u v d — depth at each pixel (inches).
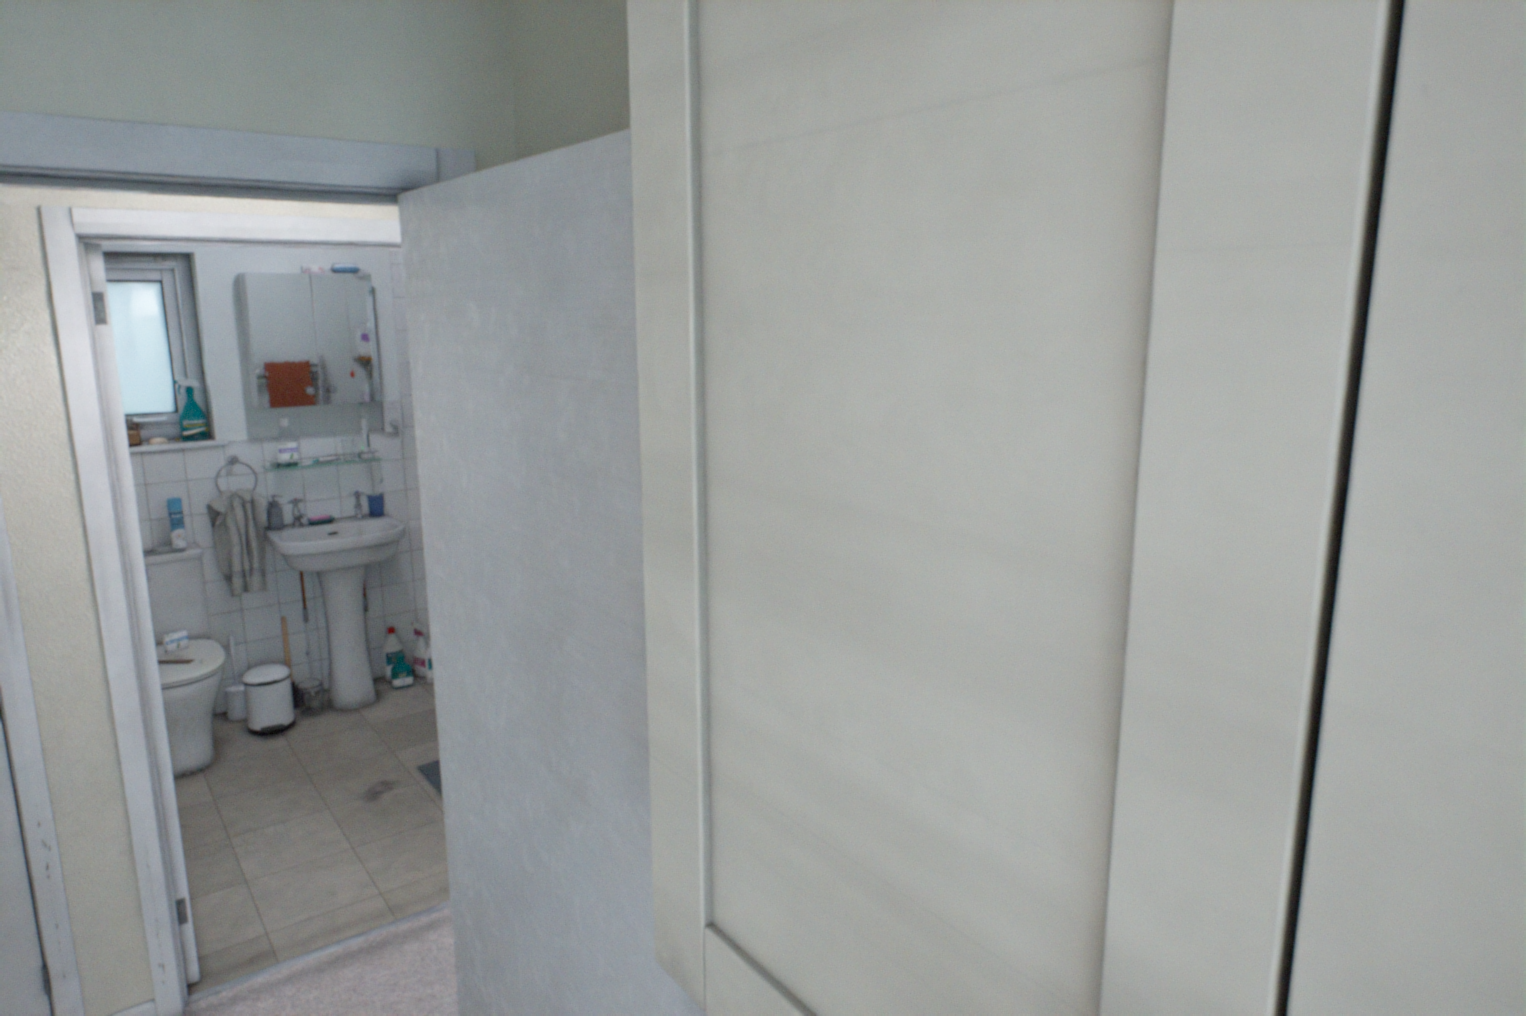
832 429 18.08
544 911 48.05
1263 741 11.92
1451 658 10.18
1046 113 13.60
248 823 138.54
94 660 91.99
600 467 37.39
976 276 14.94
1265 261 11.20
